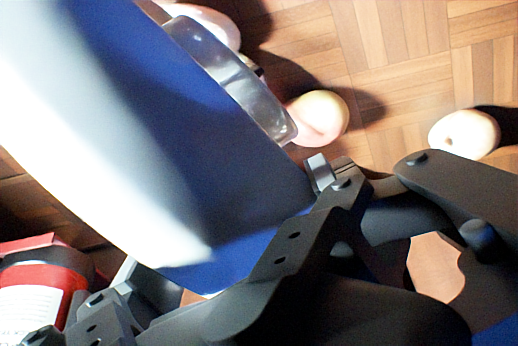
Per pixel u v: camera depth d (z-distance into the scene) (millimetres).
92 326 110
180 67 132
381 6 562
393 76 637
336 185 125
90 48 130
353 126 699
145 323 141
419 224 120
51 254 625
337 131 614
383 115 686
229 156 136
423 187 103
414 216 120
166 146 131
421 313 71
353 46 600
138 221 137
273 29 577
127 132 129
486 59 624
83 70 129
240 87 185
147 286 151
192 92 132
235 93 185
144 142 130
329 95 611
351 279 89
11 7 137
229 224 143
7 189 760
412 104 674
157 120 130
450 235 116
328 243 98
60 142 130
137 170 131
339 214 106
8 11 137
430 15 574
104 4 134
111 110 128
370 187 124
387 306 75
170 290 162
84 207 136
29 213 806
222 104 135
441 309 72
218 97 134
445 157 112
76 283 624
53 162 132
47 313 569
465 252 88
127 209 135
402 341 67
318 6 558
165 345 98
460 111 651
